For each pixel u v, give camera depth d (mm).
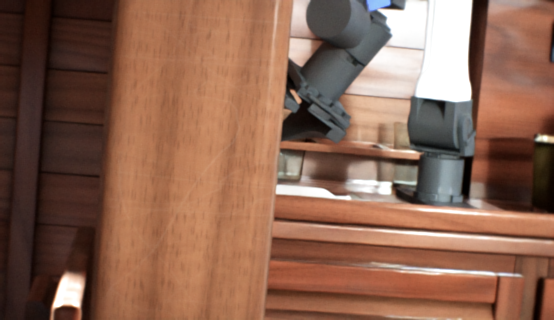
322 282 1608
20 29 2058
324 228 1599
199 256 621
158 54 609
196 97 613
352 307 1619
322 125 1514
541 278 1660
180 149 615
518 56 2012
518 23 2007
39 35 2041
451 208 1618
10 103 2069
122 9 607
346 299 1623
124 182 613
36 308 1104
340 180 2106
